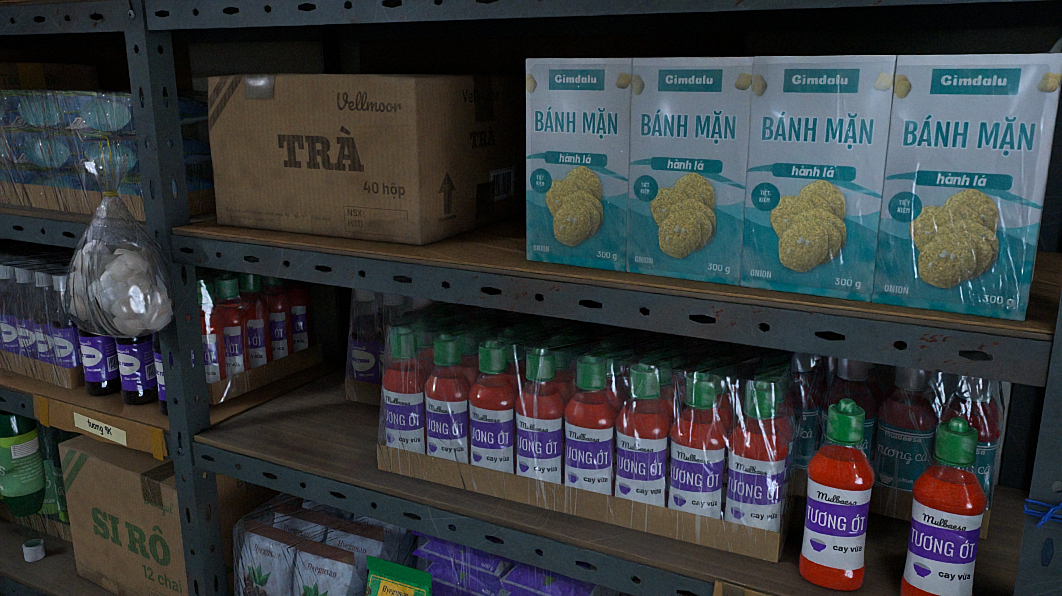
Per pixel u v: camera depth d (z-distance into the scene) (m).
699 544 0.926
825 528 0.833
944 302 0.731
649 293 0.830
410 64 1.334
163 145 1.111
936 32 0.993
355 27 1.360
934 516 0.781
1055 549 0.707
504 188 1.174
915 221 0.728
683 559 0.898
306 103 1.034
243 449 1.163
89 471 1.426
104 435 1.293
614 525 0.965
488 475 1.028
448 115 1.026
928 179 0.715
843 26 1.030
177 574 1.349
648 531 0.949
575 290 0.867
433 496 1.032
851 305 0.753
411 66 1.334
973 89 0.685
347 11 0.922
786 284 0.797
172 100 1.116
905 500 0.971
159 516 1.340
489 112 1.113
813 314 0.760
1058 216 0.972
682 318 0.819
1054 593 0.715
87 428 1.309
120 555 1.426
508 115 1.161
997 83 0.676
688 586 0.881
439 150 1.017
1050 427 0.689
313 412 1.288
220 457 1.184
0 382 1.412
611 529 0.957
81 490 1.453
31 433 1.517
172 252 1.138
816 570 0.845
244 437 1.199
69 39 1.683
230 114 1.093
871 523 0.970
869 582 0.857
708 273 0.833
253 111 1.074
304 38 1.412
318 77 1.019
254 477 1.160
